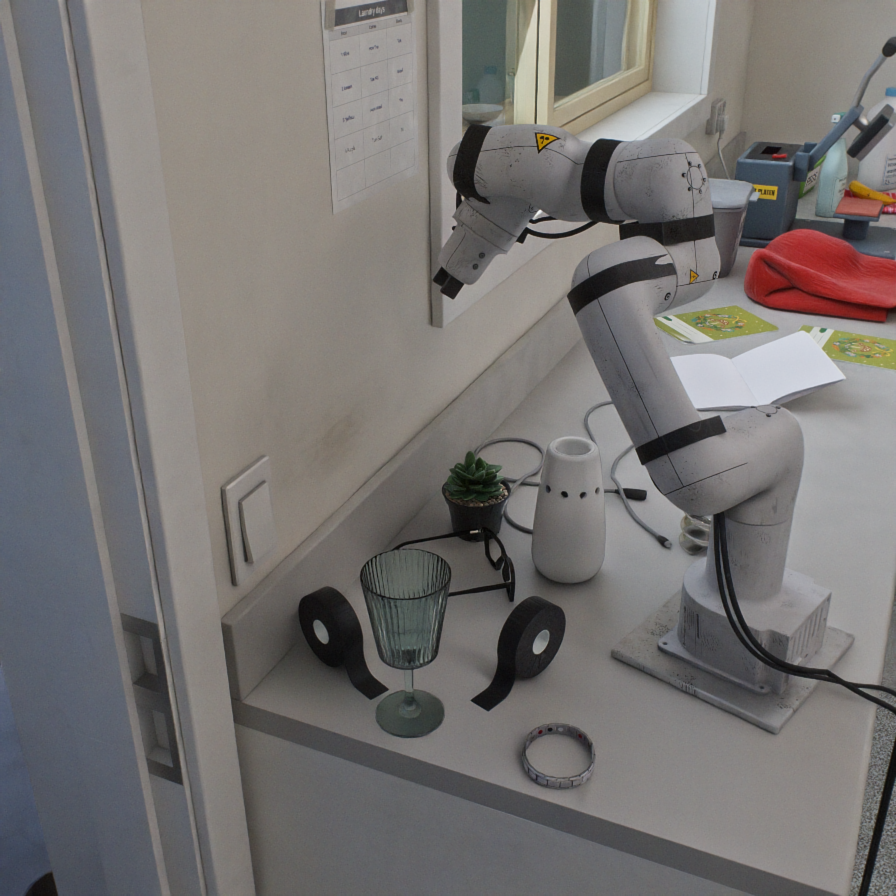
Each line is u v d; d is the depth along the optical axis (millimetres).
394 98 1226
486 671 1164
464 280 1242
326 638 1172
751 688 1112
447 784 1045
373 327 1284
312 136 1085
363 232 1219
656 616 1231
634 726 1085
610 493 1507
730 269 2359
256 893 1261
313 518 1234
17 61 786
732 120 3127
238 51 949
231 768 1131
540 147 1098
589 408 1756
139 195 839
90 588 997
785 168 2441
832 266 2274
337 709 1112
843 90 3106
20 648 1143
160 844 1149
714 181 2370
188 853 1137
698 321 2099
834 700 1117
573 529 1265
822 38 3072
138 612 1002
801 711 1102
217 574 1072
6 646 1152
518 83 2063
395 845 1117
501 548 1308
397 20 1199
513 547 1385
